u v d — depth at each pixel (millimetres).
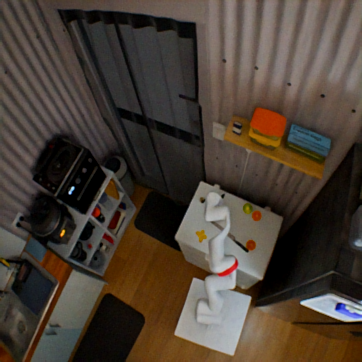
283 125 1143
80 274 1972
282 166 1547
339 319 1120
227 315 1764
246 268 1729
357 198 916
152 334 2345
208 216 1429
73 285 1913
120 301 2497
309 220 1481
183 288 2511
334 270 819
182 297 2474
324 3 670
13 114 1466
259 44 942
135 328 2367
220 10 905
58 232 1799
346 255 811
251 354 2171
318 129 1153
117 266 2660
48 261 1813
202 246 1826
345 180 1015
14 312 1760
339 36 731
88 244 2305
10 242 1724
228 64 1119
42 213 1732
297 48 864
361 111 928
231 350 1654
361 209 805
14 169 1608
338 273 814
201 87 1318
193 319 1777
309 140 1124
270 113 1176
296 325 2142
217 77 1232
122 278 2603
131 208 2842
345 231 870
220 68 1167
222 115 1428
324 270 901
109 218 2420
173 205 2870
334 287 778
